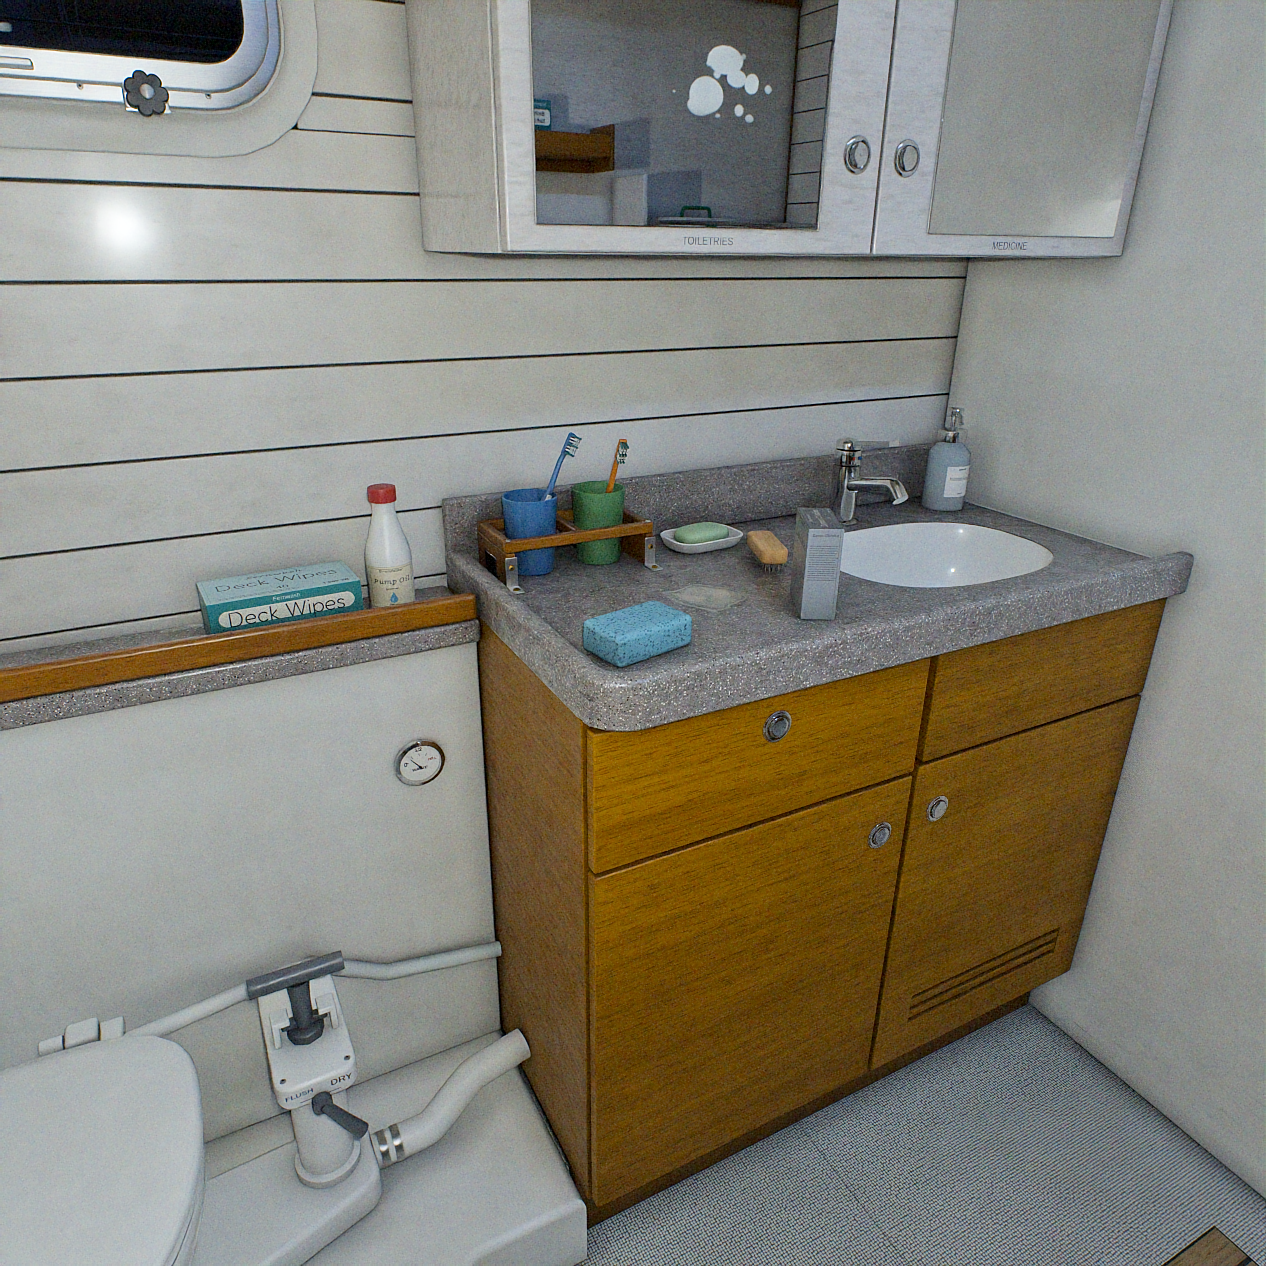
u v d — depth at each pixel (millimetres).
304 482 1103
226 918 1119
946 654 1077
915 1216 1270
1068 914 1453
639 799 927
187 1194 813
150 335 974
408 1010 1306
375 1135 1185
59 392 954
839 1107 1430
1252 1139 1296
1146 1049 1426
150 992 1106
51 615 1025
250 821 1088
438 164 969
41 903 1006
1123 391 1269
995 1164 1343
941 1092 1457
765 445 1408
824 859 1106
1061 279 1323
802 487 1445
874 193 1012
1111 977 1461
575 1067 1102
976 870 1277
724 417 1355
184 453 1030
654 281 1225
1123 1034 1460
